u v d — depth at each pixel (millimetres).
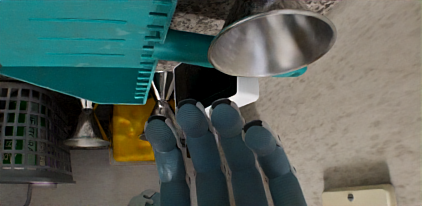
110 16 192
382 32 169
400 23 154
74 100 372
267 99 330
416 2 140
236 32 142
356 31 193
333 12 217
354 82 198
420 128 142
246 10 104
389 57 165
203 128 121
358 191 180
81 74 262
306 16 125
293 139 277
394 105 162
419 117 143
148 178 513
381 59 172
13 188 406
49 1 160
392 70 163
